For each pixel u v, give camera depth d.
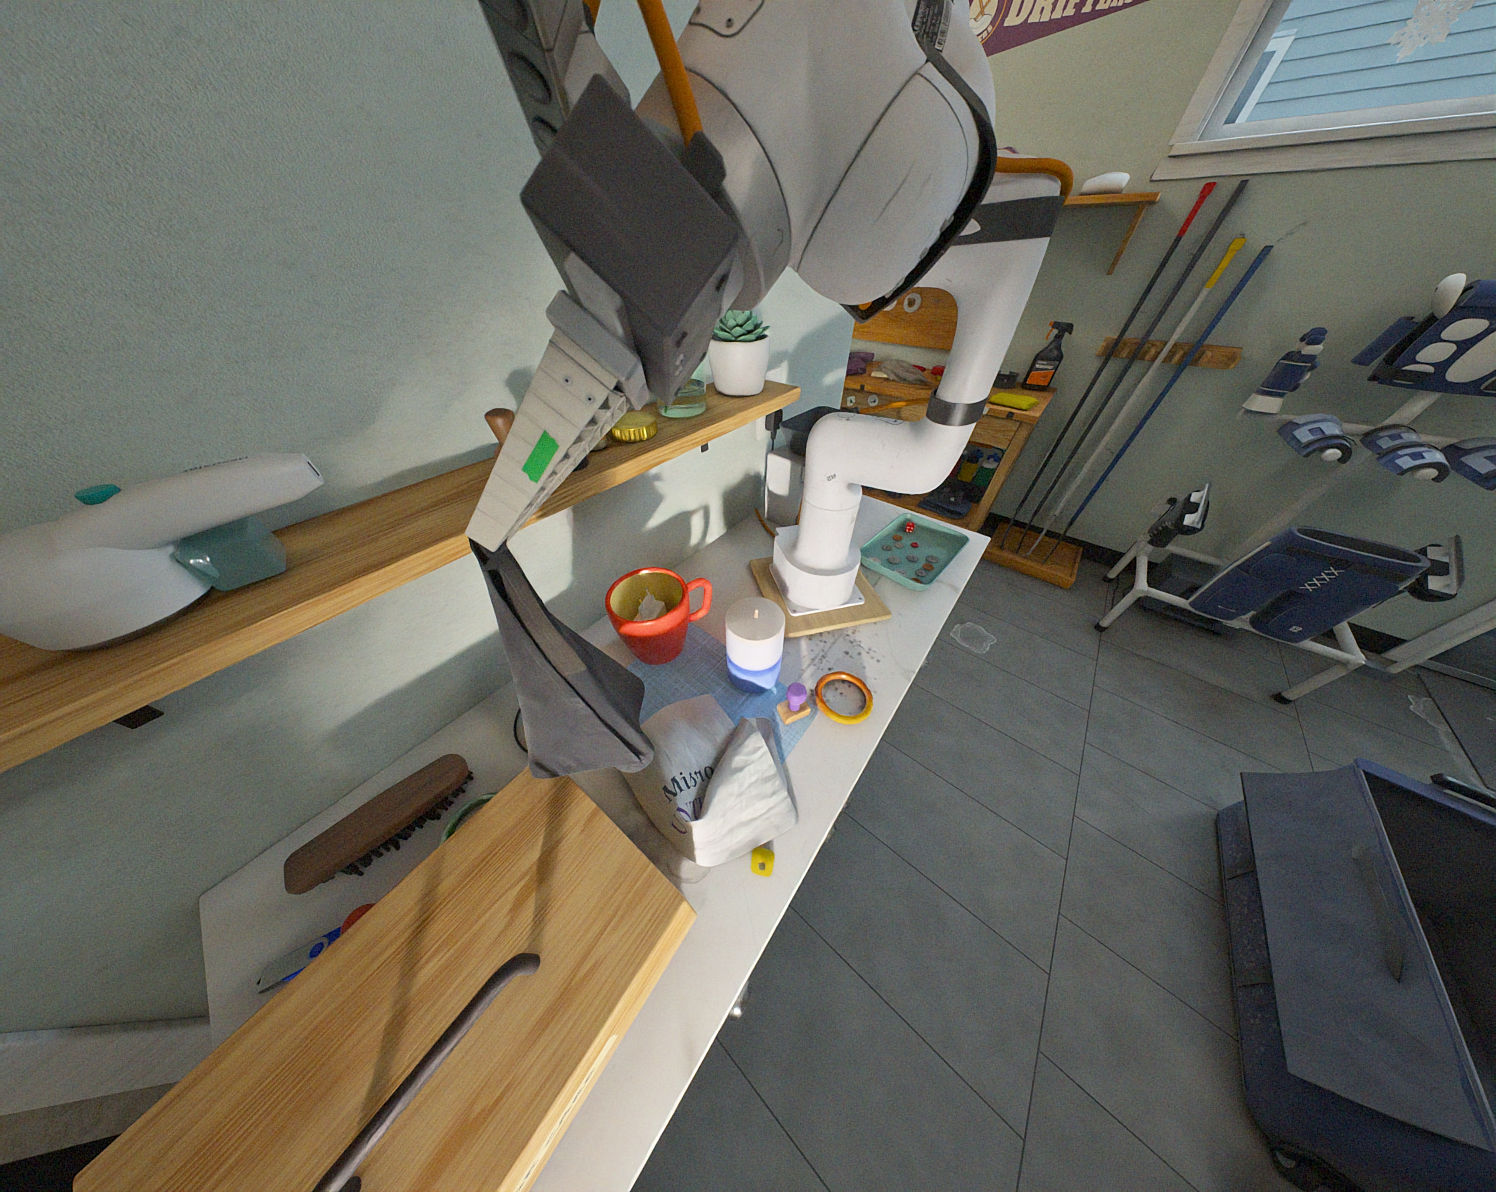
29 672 0.194
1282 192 1.208
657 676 0.522
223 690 0.307
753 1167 0.737
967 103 0.143
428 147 0.267
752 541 0.753
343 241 0.256
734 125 0.126
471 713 0.486
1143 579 1.560
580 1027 0.221
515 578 0.193
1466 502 1.291
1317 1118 0.671
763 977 0.926
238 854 0.364
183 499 0.205
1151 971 0.924
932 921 0.997
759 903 0.344
